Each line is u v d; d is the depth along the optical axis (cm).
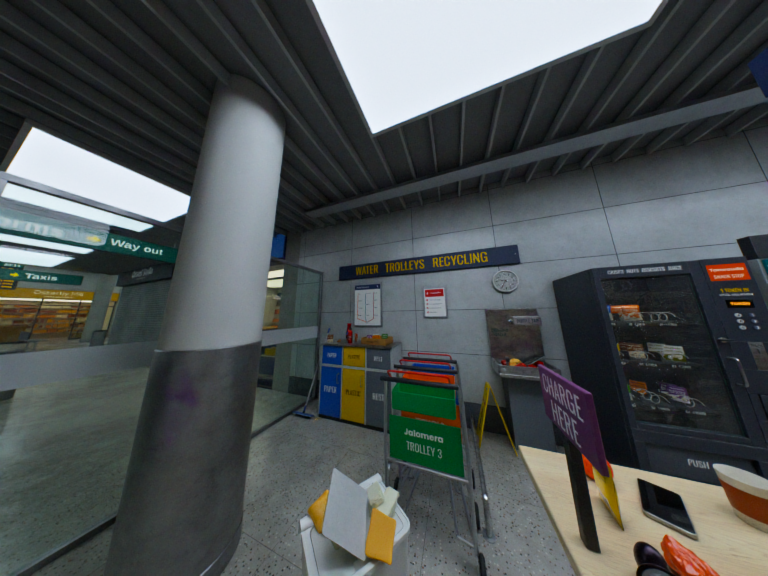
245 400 121.9
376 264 315.2
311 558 66.0
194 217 120.5
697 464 122.6
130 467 93.9
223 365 111.8
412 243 301.7
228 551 106.5
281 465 175.5
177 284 112.0
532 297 228.8
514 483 153.8
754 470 114.6
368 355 245.6
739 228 177.8
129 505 89.2
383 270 308.1
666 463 127.4
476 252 258.9
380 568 65.6
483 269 255.2
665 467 127.2
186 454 96.8
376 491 80.3
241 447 118.0
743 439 116.6
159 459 93.0
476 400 231.1
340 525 66.9
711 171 191.5
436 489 149.5
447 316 259.9
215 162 128.8
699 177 193.9
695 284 135.5
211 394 106.2
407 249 303.1
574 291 183.6
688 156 199.9
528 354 216.2
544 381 51.8
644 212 204.9
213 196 124.0
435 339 262.0
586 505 39.1
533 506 135.4
